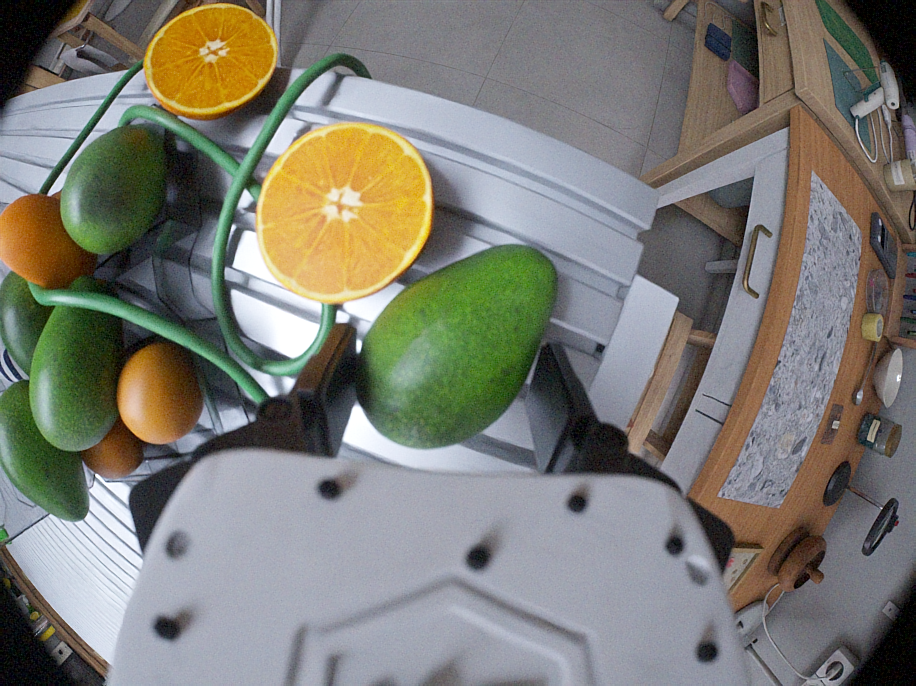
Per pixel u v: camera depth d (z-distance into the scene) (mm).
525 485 53
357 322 164
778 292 295
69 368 81
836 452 328
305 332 152
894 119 209
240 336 164
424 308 101
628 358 158
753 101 704
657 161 956
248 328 152
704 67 696
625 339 157
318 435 88
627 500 52
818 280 286
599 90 918
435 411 99
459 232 147
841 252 280
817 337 298
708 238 995
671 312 155
